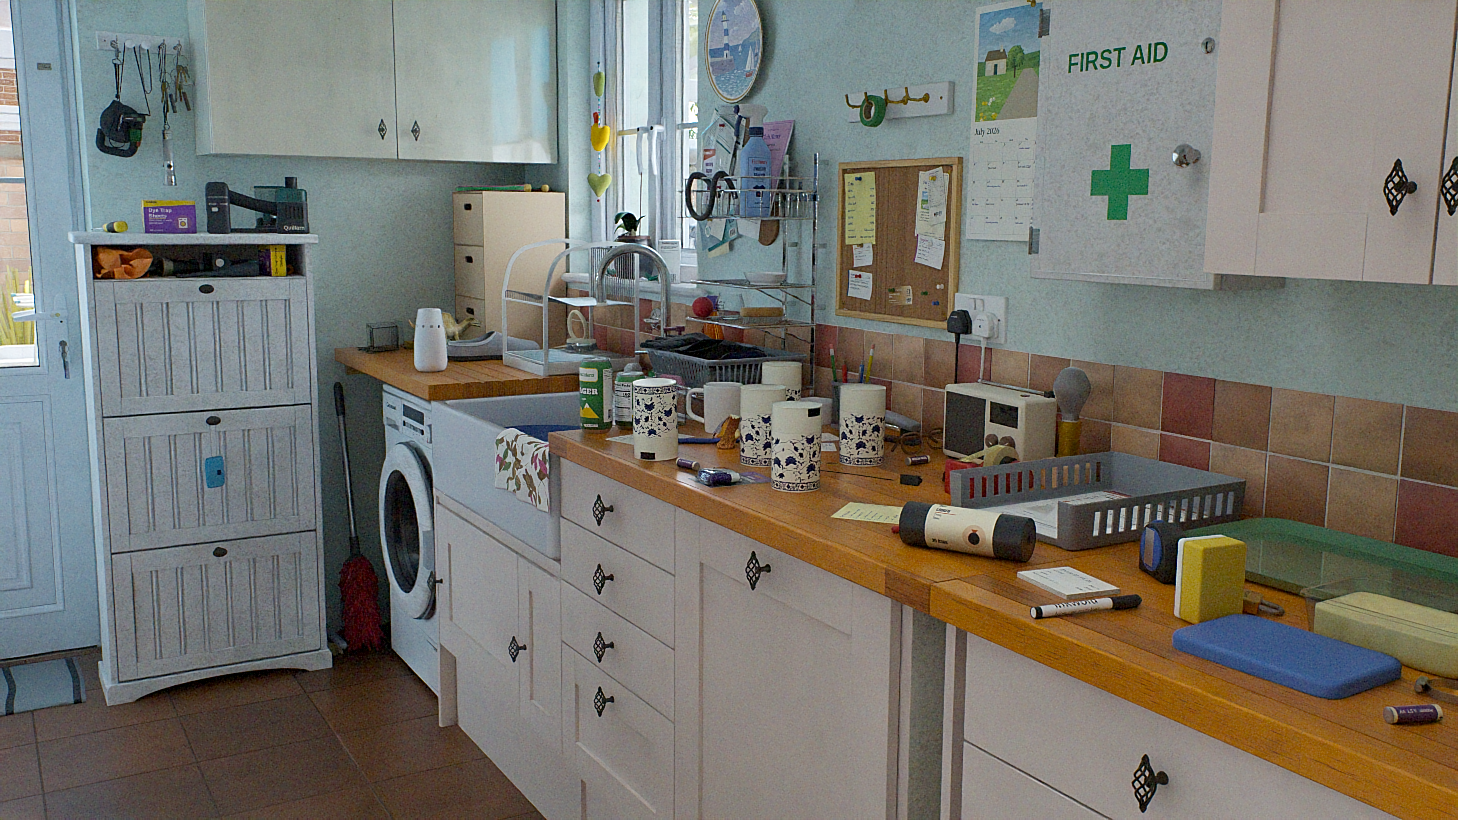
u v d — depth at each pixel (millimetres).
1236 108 1610
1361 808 1113
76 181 3848
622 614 2389
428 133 3847
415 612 3588
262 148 3618
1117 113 1901
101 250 3438
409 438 3677
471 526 3109
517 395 3381
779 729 1946
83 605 4000
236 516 3689
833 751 1822
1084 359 2192
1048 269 2042
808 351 2904
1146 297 2068
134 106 3708
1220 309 1948
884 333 2660
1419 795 1039
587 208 4059
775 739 1958
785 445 2039
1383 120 1448
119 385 3487
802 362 2852
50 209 3813
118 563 3546
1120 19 1885
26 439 3875
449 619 3310
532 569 2775
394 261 4141
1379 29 1454
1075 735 1399
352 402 4133
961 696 1609
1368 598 1393
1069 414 2095
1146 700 1275
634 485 2252
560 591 2647
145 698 3629
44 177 3795
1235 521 1811
